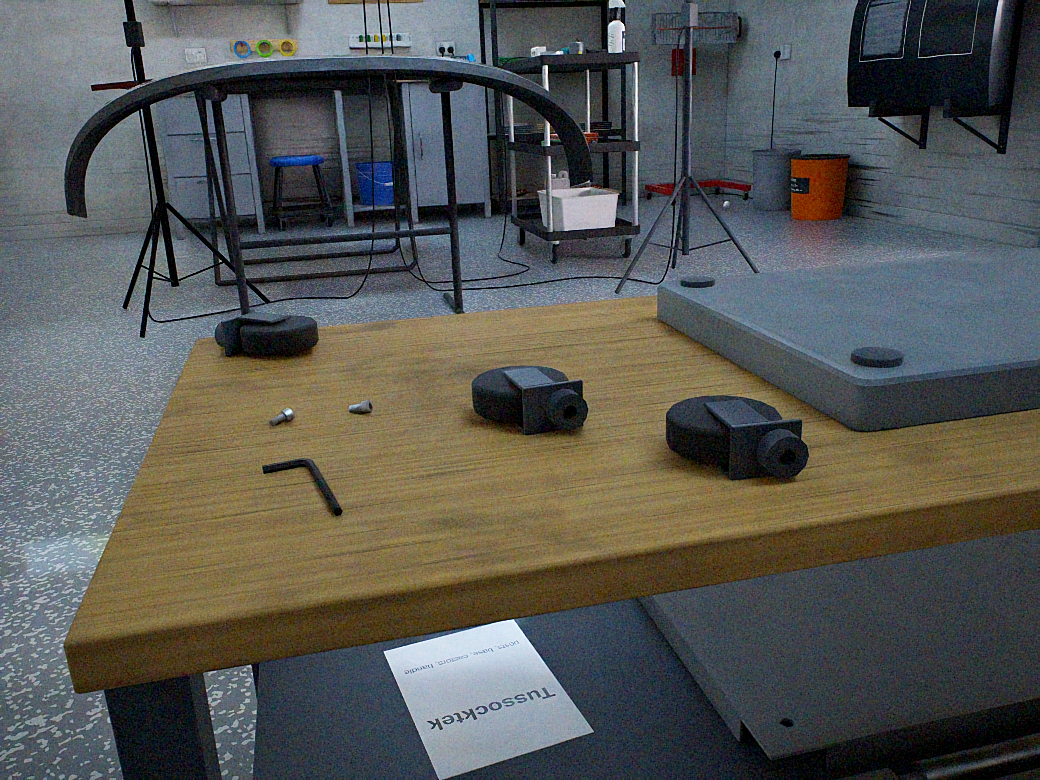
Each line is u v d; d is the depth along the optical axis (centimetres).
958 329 71.8
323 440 64.8
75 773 101.2
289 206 587.9
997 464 55.8
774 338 72.1
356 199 613.7
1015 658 85.3
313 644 44.1
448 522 51.2
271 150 591.4
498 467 58.7
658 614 97.3
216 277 386.4
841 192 504.4
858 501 51.6
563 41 616.1
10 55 540.1
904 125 468.0
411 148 556.1
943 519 51.5
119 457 195.6
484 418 67.9
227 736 106.2
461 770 78.1
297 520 52.3
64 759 103.5
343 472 58.9
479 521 51.2
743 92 631.2
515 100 620.0
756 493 53.2
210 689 115.0
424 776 77.7
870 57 438.6
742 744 79.8
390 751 80.9
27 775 101.2
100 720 110.0
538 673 90.9
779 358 71.2
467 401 72.0
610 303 104.4
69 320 333.4
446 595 45.1
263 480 58.2
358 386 77.1
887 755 77.2
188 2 542.2
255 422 69.2
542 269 394.5
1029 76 385.2
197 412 72.2
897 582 99.3
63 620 132.5
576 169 314.5
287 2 563.0
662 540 48.1
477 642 96.6
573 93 628.2
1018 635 88.8
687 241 344.1
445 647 95.9
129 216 582.3
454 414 69.1
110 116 247.8
